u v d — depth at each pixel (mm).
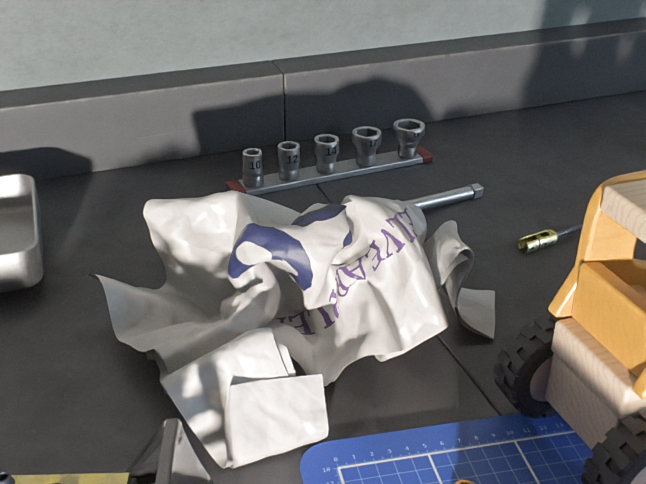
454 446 463
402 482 440
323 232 500
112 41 733
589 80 894
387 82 806
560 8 884
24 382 508
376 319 501
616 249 433
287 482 443
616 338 410
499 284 603
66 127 715
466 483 437
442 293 593
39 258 574
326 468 448
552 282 606
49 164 726
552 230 650
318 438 460
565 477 445
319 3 785
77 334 548
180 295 579
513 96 869
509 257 634
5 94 713
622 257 438
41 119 704
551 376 456
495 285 602
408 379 514
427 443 464
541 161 776
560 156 785
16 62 713
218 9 753
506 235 662
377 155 768
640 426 394
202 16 751
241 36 773
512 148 799
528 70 859
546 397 464
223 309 522
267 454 450
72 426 476
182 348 473
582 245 429
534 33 874
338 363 511
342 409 491
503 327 560
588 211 421
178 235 546
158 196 709
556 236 645
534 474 446
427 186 731
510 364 463
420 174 750
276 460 456
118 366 521
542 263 628
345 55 808
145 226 667
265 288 504
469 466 450
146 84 737
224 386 450
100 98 713
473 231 666
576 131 834
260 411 450
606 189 407
